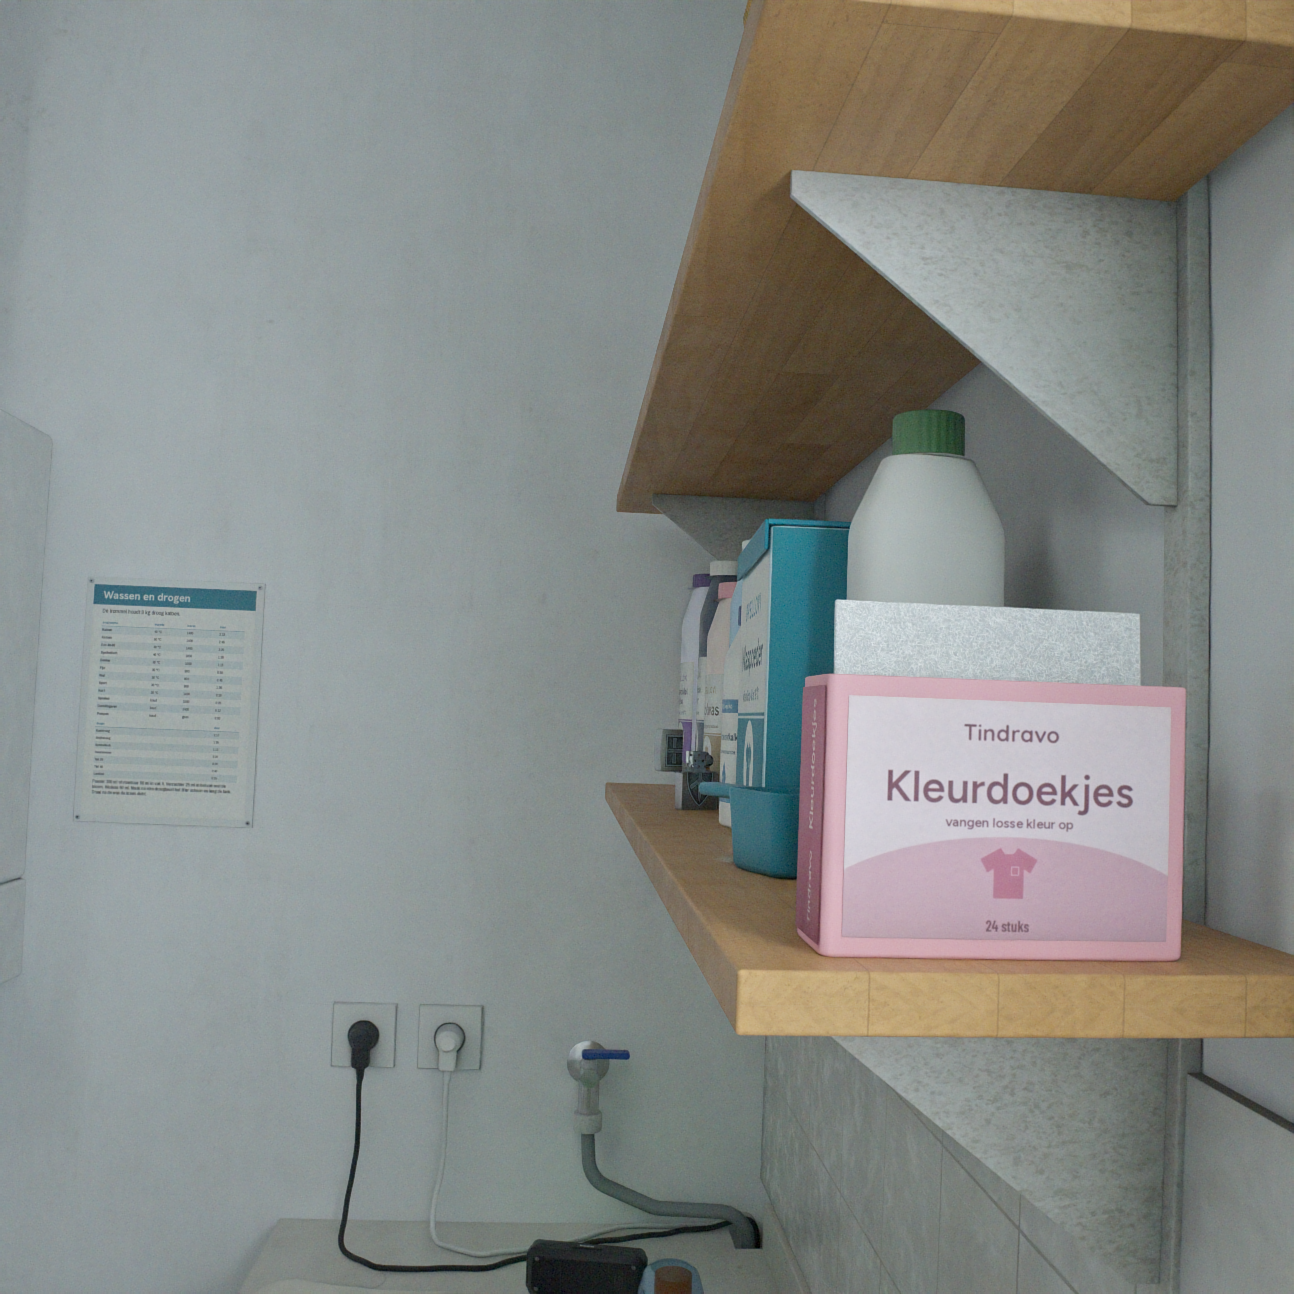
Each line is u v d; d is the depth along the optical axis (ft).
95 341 5.209
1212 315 1.846
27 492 4.913
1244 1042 1.676
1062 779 1.431
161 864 5.108
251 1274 4.528
